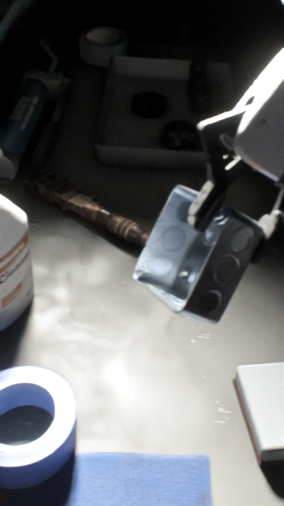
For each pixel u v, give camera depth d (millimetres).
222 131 476
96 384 723
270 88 460
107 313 808
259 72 1269
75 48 1428
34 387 673
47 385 666
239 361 758
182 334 787
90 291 838
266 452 636
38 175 1002
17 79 1299
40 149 1029
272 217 520
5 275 725
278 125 463
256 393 684
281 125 463
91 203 943
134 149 1040
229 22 3626
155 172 1063
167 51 1438
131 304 822
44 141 1049
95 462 650
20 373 677
